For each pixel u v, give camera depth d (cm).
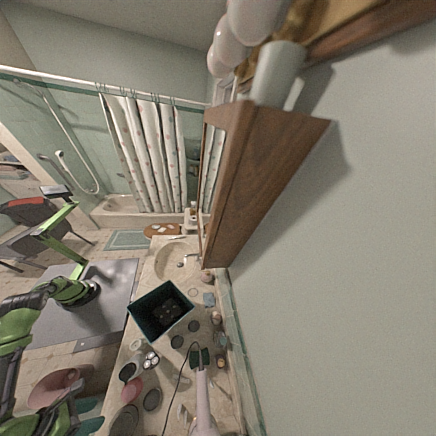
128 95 145.3
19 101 111.4
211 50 37.0
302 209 24.0
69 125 158.5
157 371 58.4
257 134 18.5
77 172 170.2
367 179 15.3
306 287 23.2
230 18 19.7
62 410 35.1
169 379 57.1
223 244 44.2
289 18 19.5
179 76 138.7
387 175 13.8
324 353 20.1
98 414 68.4
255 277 40.5
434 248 11.2
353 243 16.6
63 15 105.7
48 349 107.6
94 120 158.0
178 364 60.8
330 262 19.3
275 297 31.3
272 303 32.4
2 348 31.4
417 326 12.0
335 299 18.6
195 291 87.0
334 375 18.7
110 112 110.3
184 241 119.9
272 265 32.4
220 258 53.8
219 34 27.4
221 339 57.2
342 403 17.7
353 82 16.7
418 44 12.0
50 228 63.6
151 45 121.6
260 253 37.8
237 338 52.7
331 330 19.1
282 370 28.9
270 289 33.2
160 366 59.6
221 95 96.3
